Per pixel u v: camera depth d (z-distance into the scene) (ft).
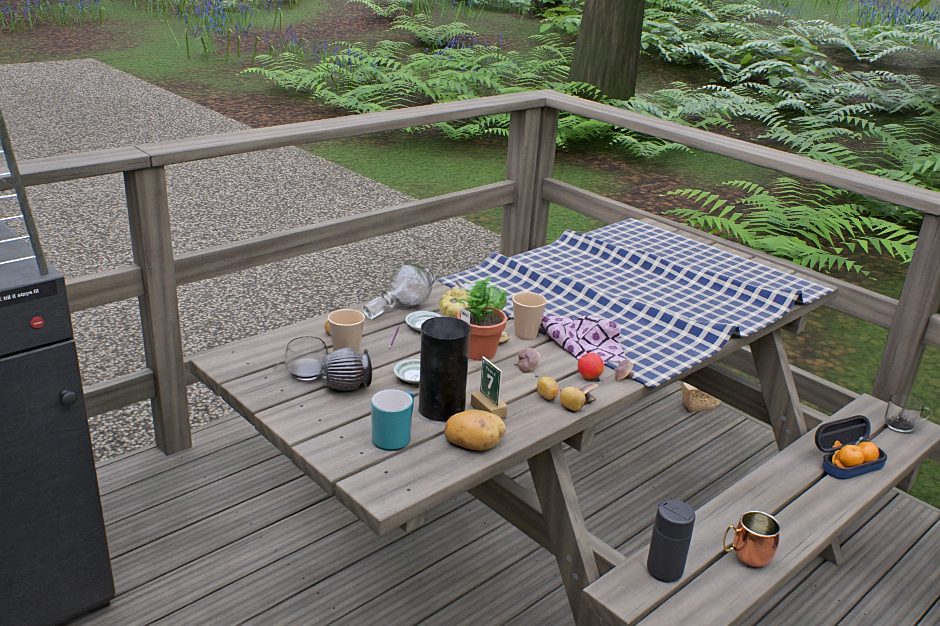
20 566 6.600
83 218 15.556
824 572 8.339
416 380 6.218
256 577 7.827
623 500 9.155
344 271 14.132
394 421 5.443
